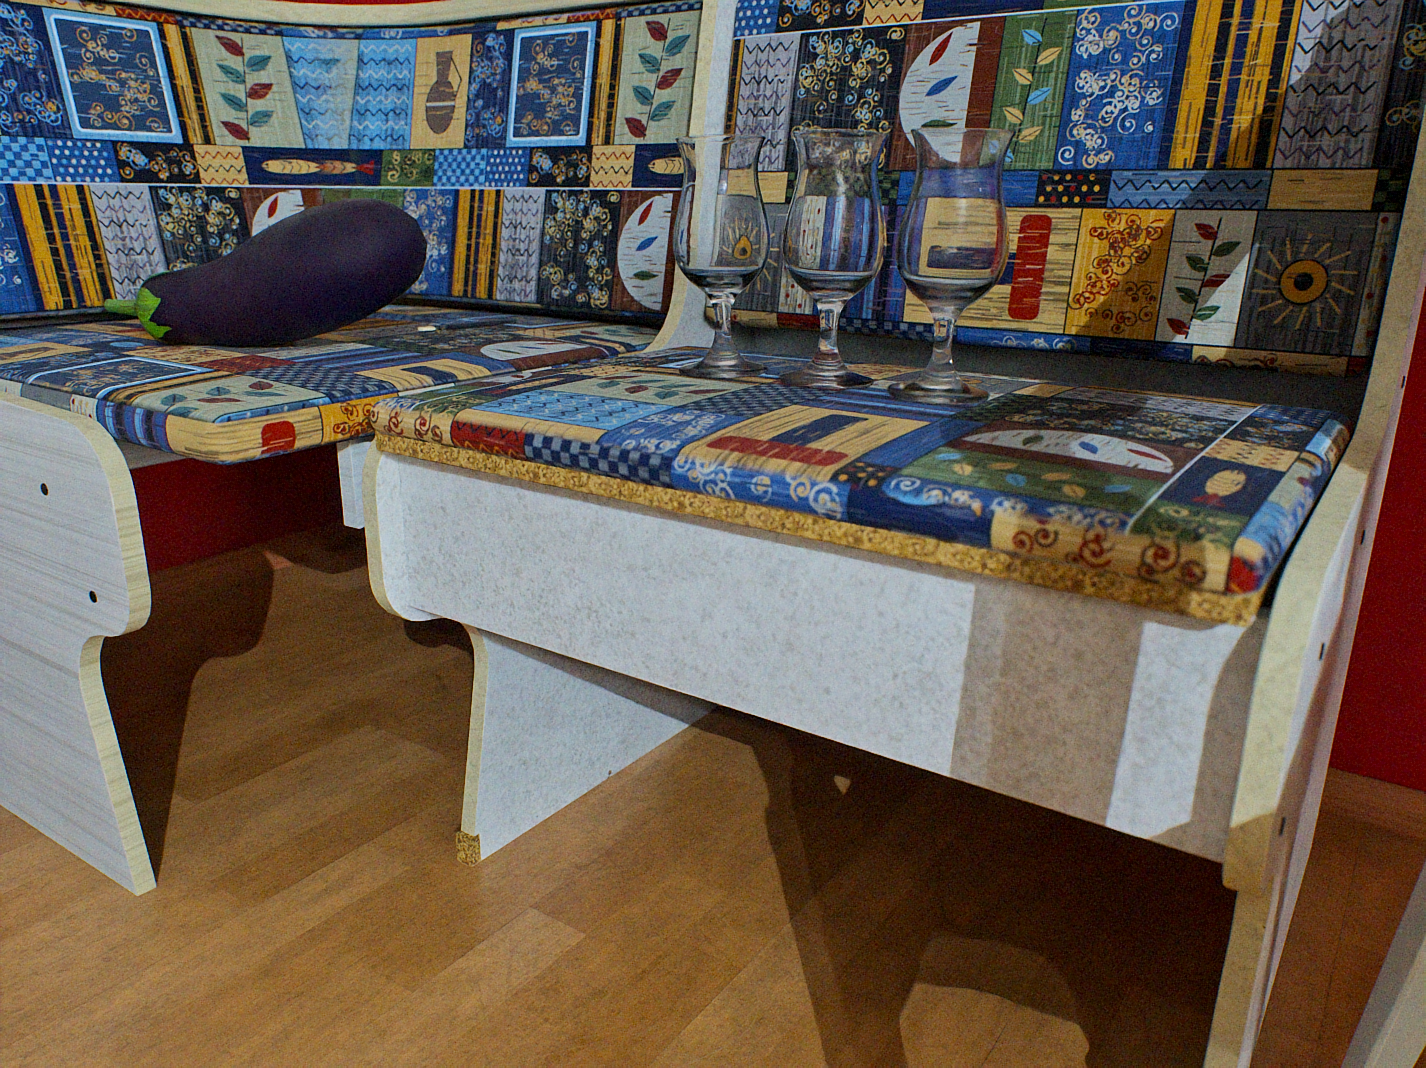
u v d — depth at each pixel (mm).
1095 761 572
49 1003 824
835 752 1209
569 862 1005
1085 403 771
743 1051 785
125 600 826
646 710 1186
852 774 1163
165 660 1429
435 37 1319
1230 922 930
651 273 1164
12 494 895
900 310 1004
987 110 944
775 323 1085
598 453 679
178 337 991
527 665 1010
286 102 1334
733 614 687
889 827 1066
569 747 1085
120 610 835
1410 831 1053
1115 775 568
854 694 649
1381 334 777
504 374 956
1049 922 928
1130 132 880
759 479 615
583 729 1098
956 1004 832
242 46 1302
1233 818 515
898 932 913
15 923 914
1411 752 1052
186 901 944
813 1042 794
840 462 610
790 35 1049
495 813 1010
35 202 1124
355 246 925
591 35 1188
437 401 786
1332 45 800
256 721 1267
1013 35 928
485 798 994
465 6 1277
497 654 973
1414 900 646
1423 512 998
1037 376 1060
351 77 1352
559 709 1061
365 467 833
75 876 977
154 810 1083
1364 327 804
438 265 1344
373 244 928
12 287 1107
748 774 1161
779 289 1074
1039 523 528
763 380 851
